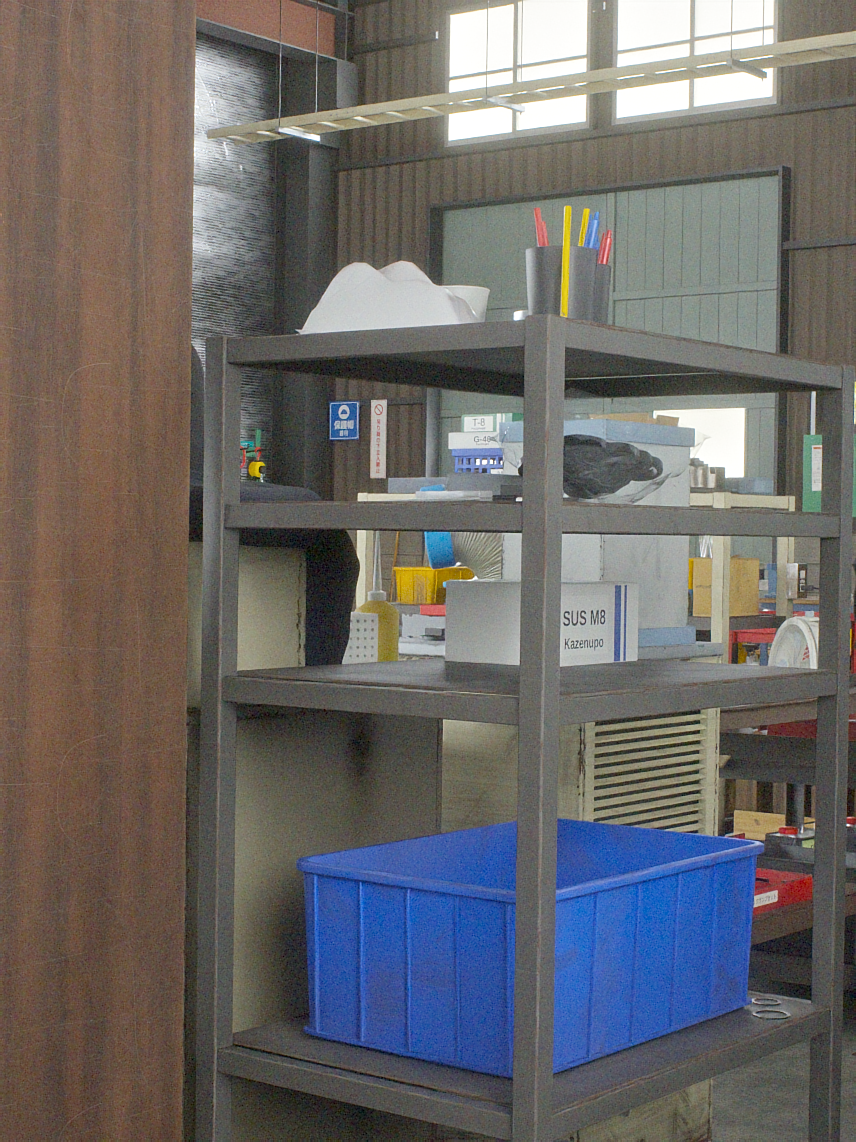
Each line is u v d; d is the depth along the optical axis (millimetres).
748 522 2366
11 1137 2082
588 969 2250
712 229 14605
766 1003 2573
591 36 15041
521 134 15444
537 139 15297
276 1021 2578
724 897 2483
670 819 3321
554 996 2200
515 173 15517
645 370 2650
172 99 2231
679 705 2252
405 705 2151
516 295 15655
